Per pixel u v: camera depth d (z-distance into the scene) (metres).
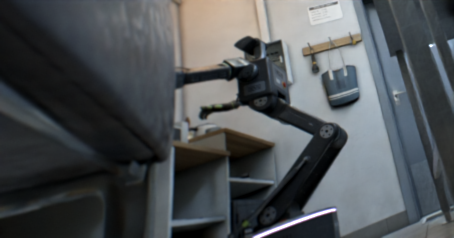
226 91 2.882
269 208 1.682
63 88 0.317
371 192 2.573
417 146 2.915
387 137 2.740
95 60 0.320
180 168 1.914
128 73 0.386
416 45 0.542
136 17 0.423
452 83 0.587
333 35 3.121
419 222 2.362
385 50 3.294
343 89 2.831
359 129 2.763
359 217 2.506
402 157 2.678
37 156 0.406
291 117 1.902
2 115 0.323
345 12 3.228
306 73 2.959
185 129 1.964
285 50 2.979
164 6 0.565
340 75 2.883
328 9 3.234
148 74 0.446
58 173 0.461
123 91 0.373
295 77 2.942
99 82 0.330
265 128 2.759
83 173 0.487
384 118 2.792
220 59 3.000
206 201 1.899
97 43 0.325
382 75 3.037
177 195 1.911
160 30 0.516
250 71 1.898
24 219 1.491
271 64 2.038
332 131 1.835
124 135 0.430
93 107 0.358
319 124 1.889
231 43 3.065
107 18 0.349
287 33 3.119
